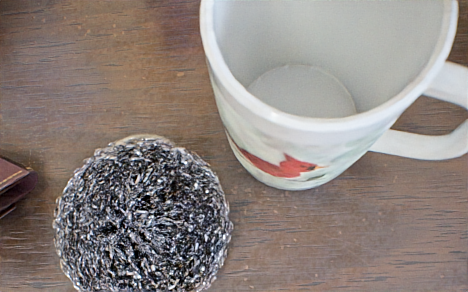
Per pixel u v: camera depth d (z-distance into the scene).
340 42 0.193
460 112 0.217
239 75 0.201
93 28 0.241
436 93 0.136
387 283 0.210
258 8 0.171
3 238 0.231
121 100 0.234
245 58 0.196
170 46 0.235
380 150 0.194
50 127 0.236
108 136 0.232
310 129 0.124
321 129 0.124
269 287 0.215
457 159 0.214
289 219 0.218
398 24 0.155
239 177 0.223
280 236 0.217
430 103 0.218
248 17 0.171
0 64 0.244
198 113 0.229
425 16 0.137
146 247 0.180
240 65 0.196
